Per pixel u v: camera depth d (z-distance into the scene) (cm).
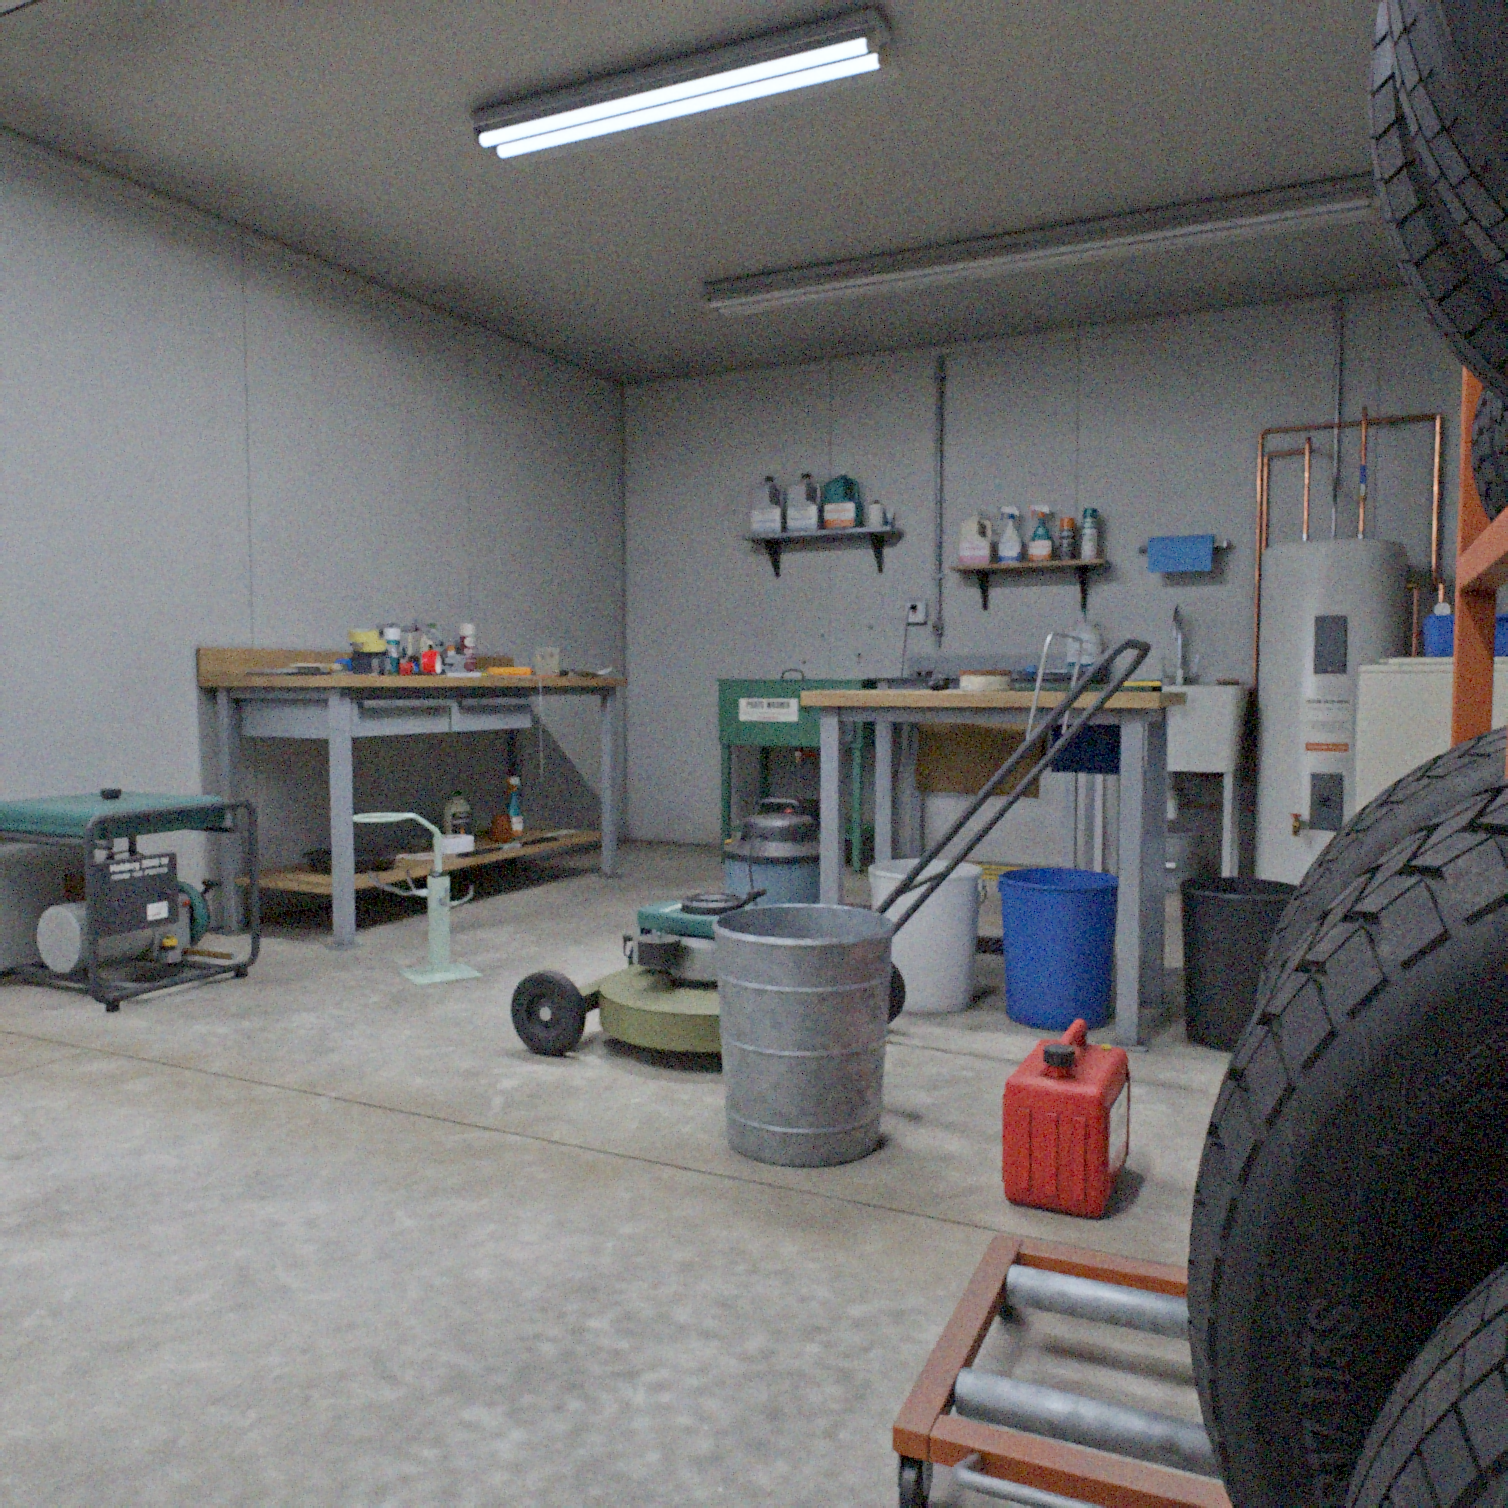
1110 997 311.1
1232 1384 75.2
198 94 333.7
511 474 571.1
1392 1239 69.5
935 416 580.8
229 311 425.5
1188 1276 80.8
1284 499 515.7
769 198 405.5
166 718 406.7
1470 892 67.6
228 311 425.1
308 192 400.2
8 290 355.4
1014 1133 199.9
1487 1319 60.0
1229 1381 75.4
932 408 581.2
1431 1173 68.1
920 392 583.4
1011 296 508.2
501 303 516.9
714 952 282.6
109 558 386.5
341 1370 153.3
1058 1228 193.1
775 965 213.9
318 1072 271.2
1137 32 302.4
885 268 450.2
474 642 527.2
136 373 393.5
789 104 339.8
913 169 382.7
